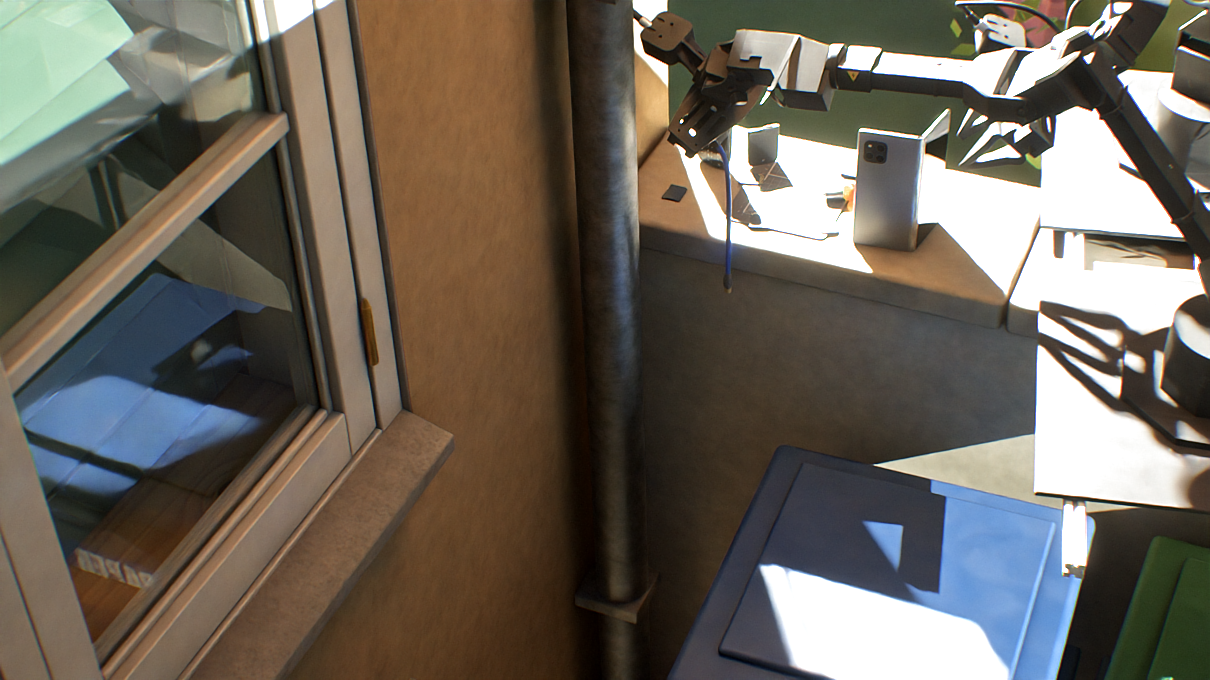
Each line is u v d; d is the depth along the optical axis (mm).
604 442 2275
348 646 1839
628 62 1942
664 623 2693
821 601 2065
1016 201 2216
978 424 2215
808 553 2125
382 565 1870
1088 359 1936
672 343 2341
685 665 2012
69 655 1400
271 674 1594
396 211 1713
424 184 1755
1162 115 2186
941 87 1784
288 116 1529
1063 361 1934
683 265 2253
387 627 1918
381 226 1704
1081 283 2040
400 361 1809
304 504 1704
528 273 2054
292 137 1542
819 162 2291
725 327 2287
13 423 1268
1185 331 1839
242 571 1623
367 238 1688
